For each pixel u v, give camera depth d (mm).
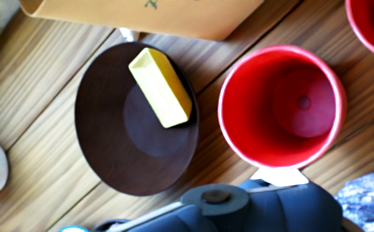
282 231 84
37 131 672
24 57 674
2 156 699
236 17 470
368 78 430
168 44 542
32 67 666
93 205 626
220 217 82
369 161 436
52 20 638
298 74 457
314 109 450
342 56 441
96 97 567
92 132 569
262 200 87
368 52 428
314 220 85
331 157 454
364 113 434
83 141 562
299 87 457
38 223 688
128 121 578
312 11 452
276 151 419
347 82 440
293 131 464
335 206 87
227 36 502
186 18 406
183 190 548
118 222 488
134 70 538
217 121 517
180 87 475
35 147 677
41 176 676
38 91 664
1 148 710
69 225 654
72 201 647
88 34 605
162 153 555
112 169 557
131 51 525
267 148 421
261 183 114
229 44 501
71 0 290
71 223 651
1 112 711
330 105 443
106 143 572
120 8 331
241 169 506
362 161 439
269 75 441
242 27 492
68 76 631
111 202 609
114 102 576
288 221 85
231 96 412
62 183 654
